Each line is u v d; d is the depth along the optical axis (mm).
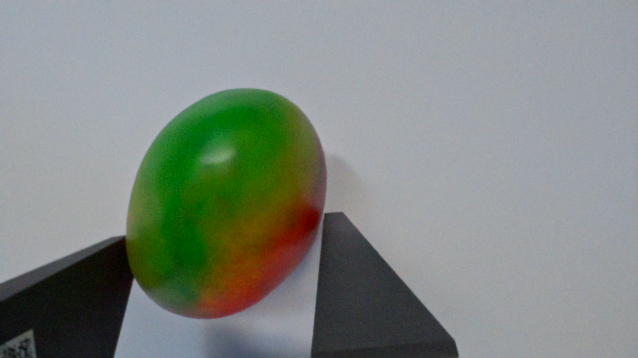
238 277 128
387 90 208
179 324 186
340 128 203
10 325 95
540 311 197
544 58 216
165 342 184
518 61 215
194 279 125
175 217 113
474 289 196
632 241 205
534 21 218
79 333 119
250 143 113
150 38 204
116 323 138
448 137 206
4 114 194
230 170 111
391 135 205
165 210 115
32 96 196
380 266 89
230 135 111
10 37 199
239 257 123
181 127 117
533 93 213
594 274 201
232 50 206
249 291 136
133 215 128
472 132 207
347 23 212
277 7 210
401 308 68
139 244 127
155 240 121
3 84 196
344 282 81
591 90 215
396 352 56
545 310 197
